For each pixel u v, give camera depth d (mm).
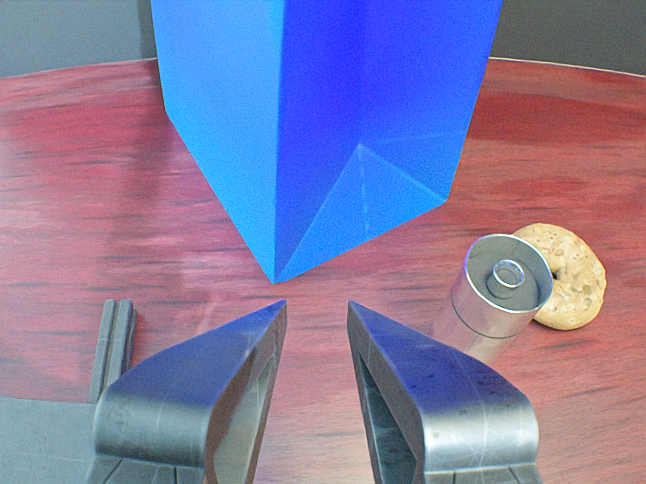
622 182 436
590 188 427
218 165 360
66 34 491
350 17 243
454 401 72
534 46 554
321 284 349
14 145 437
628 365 309
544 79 547
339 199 339
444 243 377
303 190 297
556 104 513
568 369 309
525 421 68
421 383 80
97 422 67
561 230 350
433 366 87
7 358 295
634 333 327
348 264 361
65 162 421
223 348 96
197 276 349
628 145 476
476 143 457
